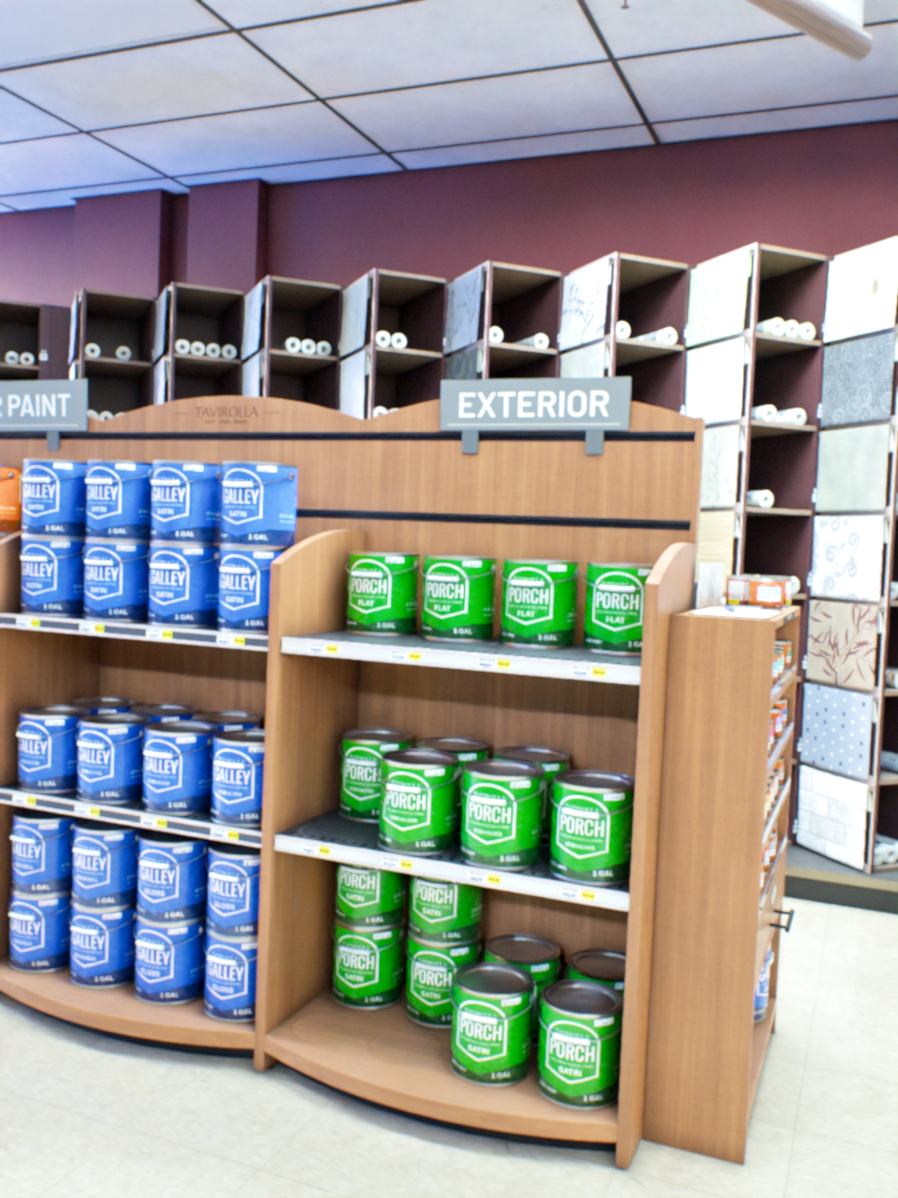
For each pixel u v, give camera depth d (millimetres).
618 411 2364
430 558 2376
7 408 3039
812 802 3830
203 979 2506
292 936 2407
